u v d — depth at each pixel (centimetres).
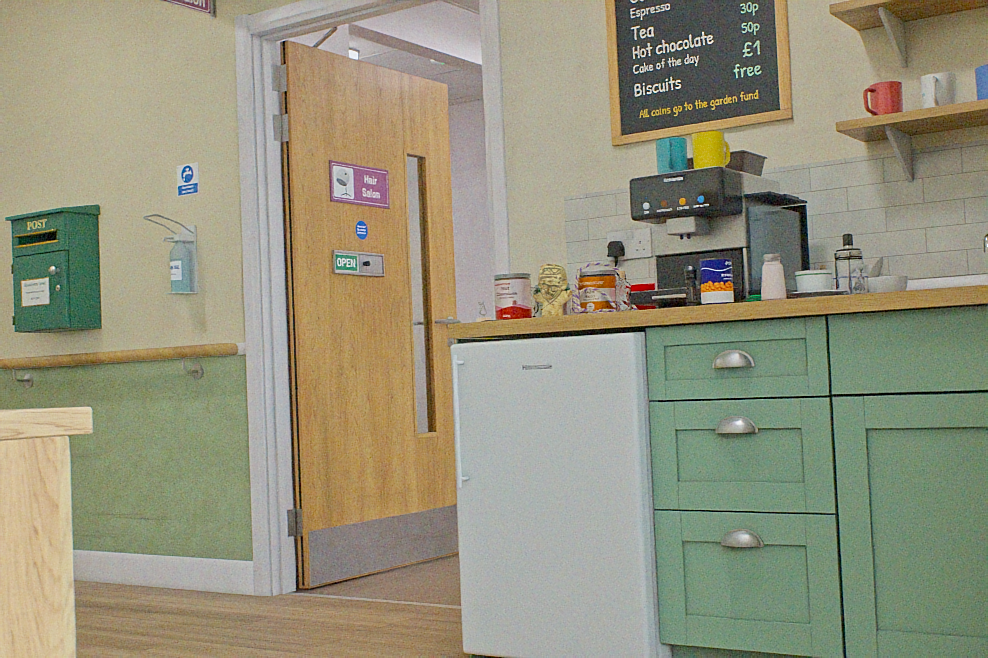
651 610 300.3
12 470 132.9
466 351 327.7
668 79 367.0
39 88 534.0
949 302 261.3
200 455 476.9
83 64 517.8
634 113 373.1
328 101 488.1
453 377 324.5
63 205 524.2
